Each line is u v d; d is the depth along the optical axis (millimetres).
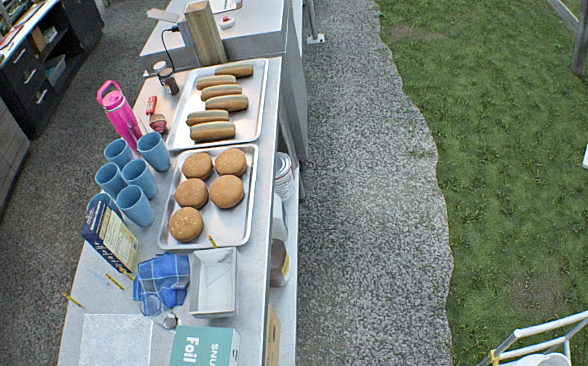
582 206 1901
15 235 2431
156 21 3999
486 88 2584
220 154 1205
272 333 1387
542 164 2126
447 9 3307
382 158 2332
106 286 1035
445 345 1633
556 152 2160
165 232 1104
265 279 988
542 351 1497
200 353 829
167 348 906
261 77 1486
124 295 1011
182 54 1688
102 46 3919
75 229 2367
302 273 1969
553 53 2773
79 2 3425
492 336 1611
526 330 1036
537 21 3105
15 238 2413
